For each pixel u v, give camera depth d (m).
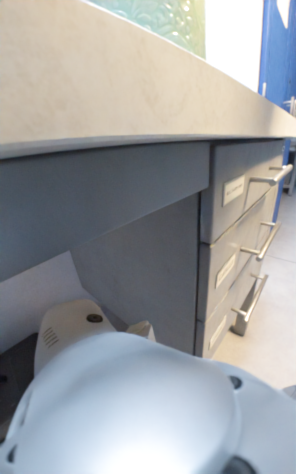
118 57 0.055
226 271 0.310
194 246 0.251
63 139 0.050
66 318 0.087
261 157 0.330
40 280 0.648
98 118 0.056
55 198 0.084
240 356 0.768
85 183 0.094
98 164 0.097
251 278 0.560
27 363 0.456
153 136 0.077
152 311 0.401
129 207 0.121
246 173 0.280
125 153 0.108
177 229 0.260
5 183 0.068
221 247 0.268
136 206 0.125
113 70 0.056
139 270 0.371
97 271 0.530
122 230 0.357
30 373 0.432
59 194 0.085
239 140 0.282
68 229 0.093
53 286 0.691
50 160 0.079
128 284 0.428
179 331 0.359
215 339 0.378
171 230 0.269
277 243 1.569
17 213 0.074
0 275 0.074
